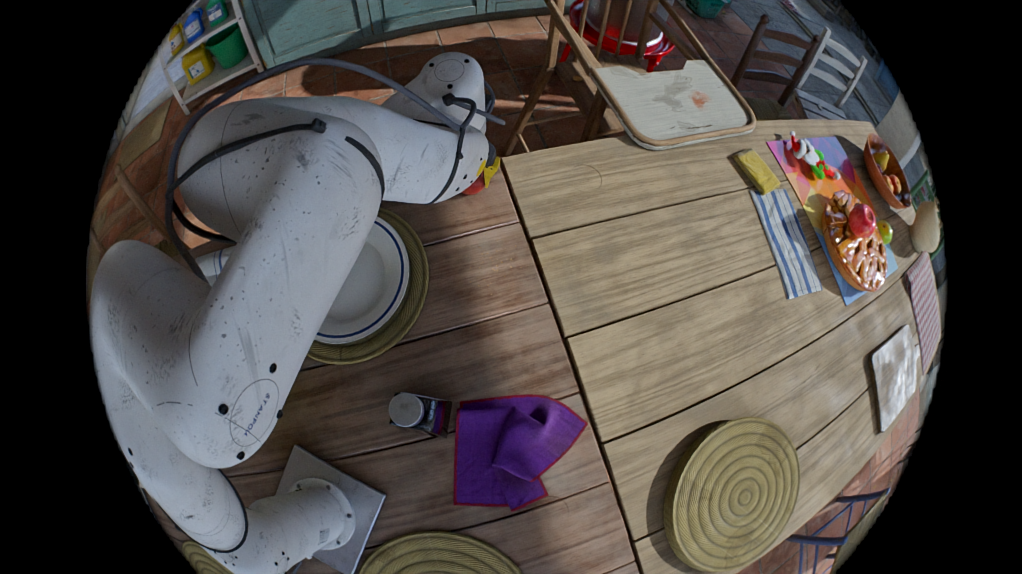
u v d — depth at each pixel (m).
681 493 0.598
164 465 0.161
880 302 0.783
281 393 0.180
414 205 0.761
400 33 1.925
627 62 1.211
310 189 0.169
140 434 0.151
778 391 0.690
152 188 1.552
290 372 0.185
